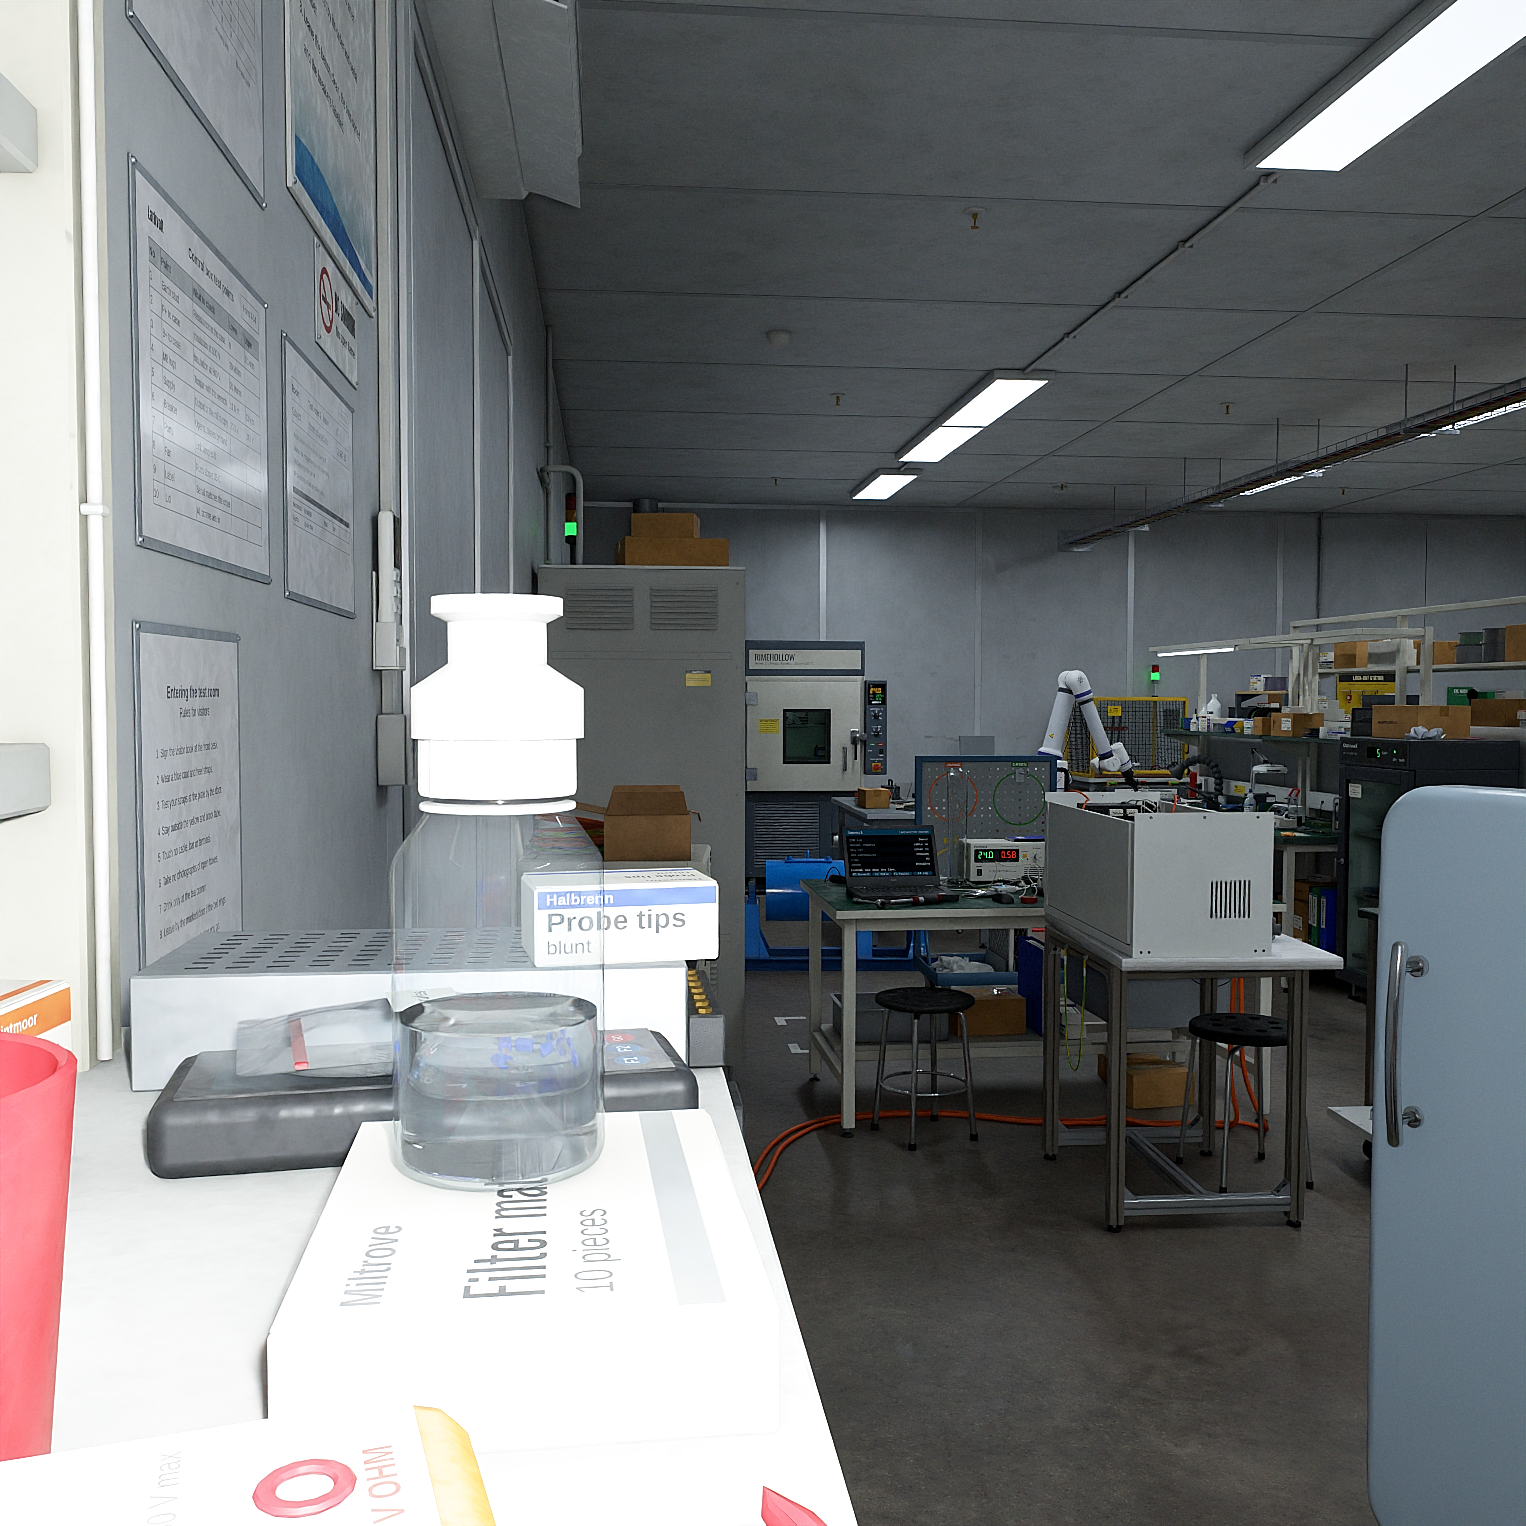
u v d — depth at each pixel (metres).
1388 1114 2.262
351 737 1.548
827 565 11.615
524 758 0.334
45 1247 0.235
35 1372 0.235
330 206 1.413
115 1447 0.185
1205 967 3.664
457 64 2.334
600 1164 0.353
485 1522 0.177
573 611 5.036
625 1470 0.261
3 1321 0.225
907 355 6.517
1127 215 4.620
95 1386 0.292
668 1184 0.338
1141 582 11.884
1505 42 3.299
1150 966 3.660
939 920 4.629
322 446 1.386
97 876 0.539
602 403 7.596
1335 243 4.900
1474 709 6.837
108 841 0.542
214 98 1.012
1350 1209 3.982
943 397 7.428
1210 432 8.392
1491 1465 2.182
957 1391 2.933
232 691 1.055
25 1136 0.226
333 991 0.515
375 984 0.517
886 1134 4.657
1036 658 11.824
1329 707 8.380
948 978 6.480
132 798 0.841
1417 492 10.820
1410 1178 2.301
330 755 1.432
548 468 5.397
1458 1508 2.238
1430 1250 2.270
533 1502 0.250
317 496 1.362
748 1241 0.303
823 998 6.758
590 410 7.770
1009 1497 2.545
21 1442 0.232
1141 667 11.917
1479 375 6.898
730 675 5.107
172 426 0.913
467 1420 0.265
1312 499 11.212
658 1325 0.269
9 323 0.523
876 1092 4.693
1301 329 6.044
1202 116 3.832
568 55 2.221
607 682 5.065
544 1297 0.274
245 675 1.101
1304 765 8.136
